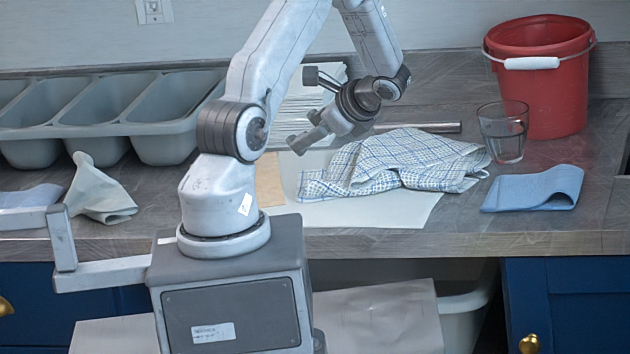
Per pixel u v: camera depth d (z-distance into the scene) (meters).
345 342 2.499
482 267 3.121
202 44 3.255
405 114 3.128
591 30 2.895
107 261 2.329
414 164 2.849
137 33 3.281
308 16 2.396
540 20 3.008
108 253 2.789
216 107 2.309
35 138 3.028
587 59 2.911
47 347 2.901
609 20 3.038
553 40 3.002
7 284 2.870
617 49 3.031
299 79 3.084
